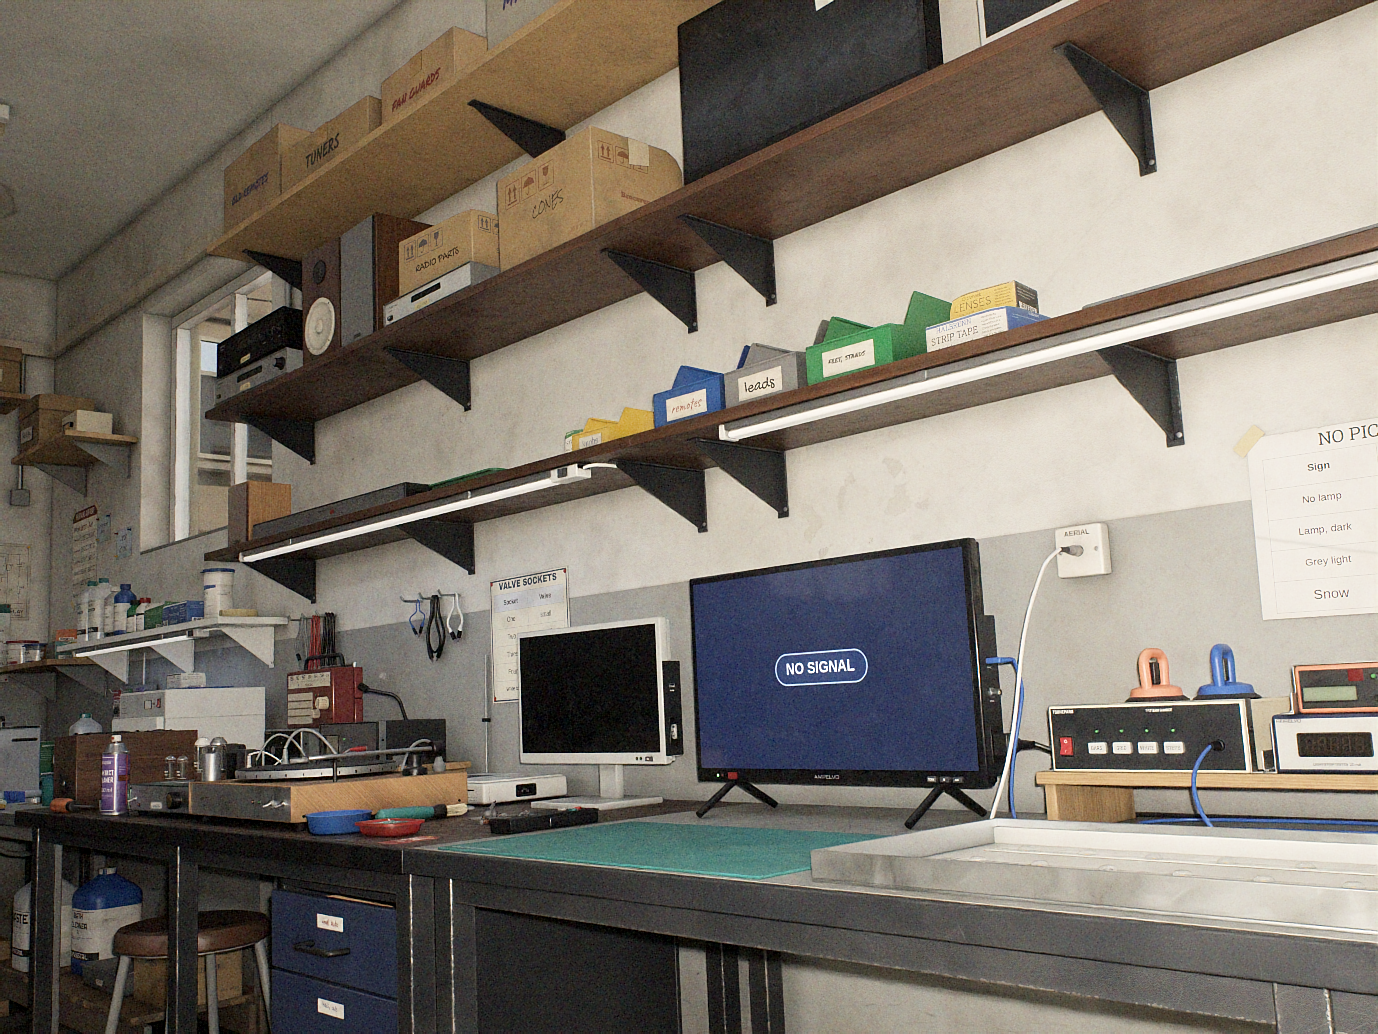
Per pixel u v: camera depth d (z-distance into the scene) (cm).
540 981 191.7
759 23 207.2
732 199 203.2
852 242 209.3
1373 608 147.9
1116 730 146.0
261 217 307.5
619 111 256.2
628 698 219.1
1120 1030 167.4
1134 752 144.2
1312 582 153.1
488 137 270.2
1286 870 113.5
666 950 209.8
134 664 428.2
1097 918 96.8
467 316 257.2
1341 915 87.4
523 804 236.7
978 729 165.1
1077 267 178.9
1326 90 155.6
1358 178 152.3
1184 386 166.5
